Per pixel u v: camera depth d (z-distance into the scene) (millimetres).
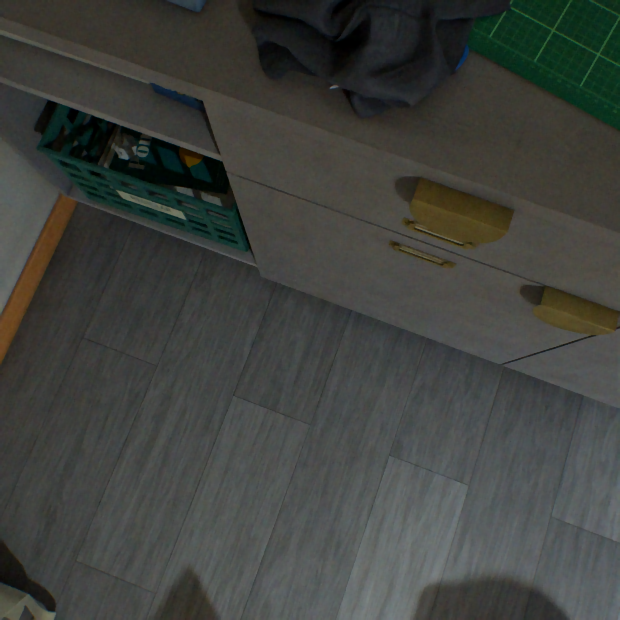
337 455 1216
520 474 1212
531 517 1195
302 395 1241
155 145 1139
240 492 1199
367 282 950
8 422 1224
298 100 521
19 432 1220
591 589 1168
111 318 1271
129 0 540
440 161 510
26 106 999
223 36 533
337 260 893
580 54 529
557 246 571
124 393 1238
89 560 1170
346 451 1218
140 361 1252
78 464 1208
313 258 931
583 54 529
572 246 559
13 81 738
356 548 1179
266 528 1186
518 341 956
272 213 792
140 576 1165
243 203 797
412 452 1219
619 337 757
